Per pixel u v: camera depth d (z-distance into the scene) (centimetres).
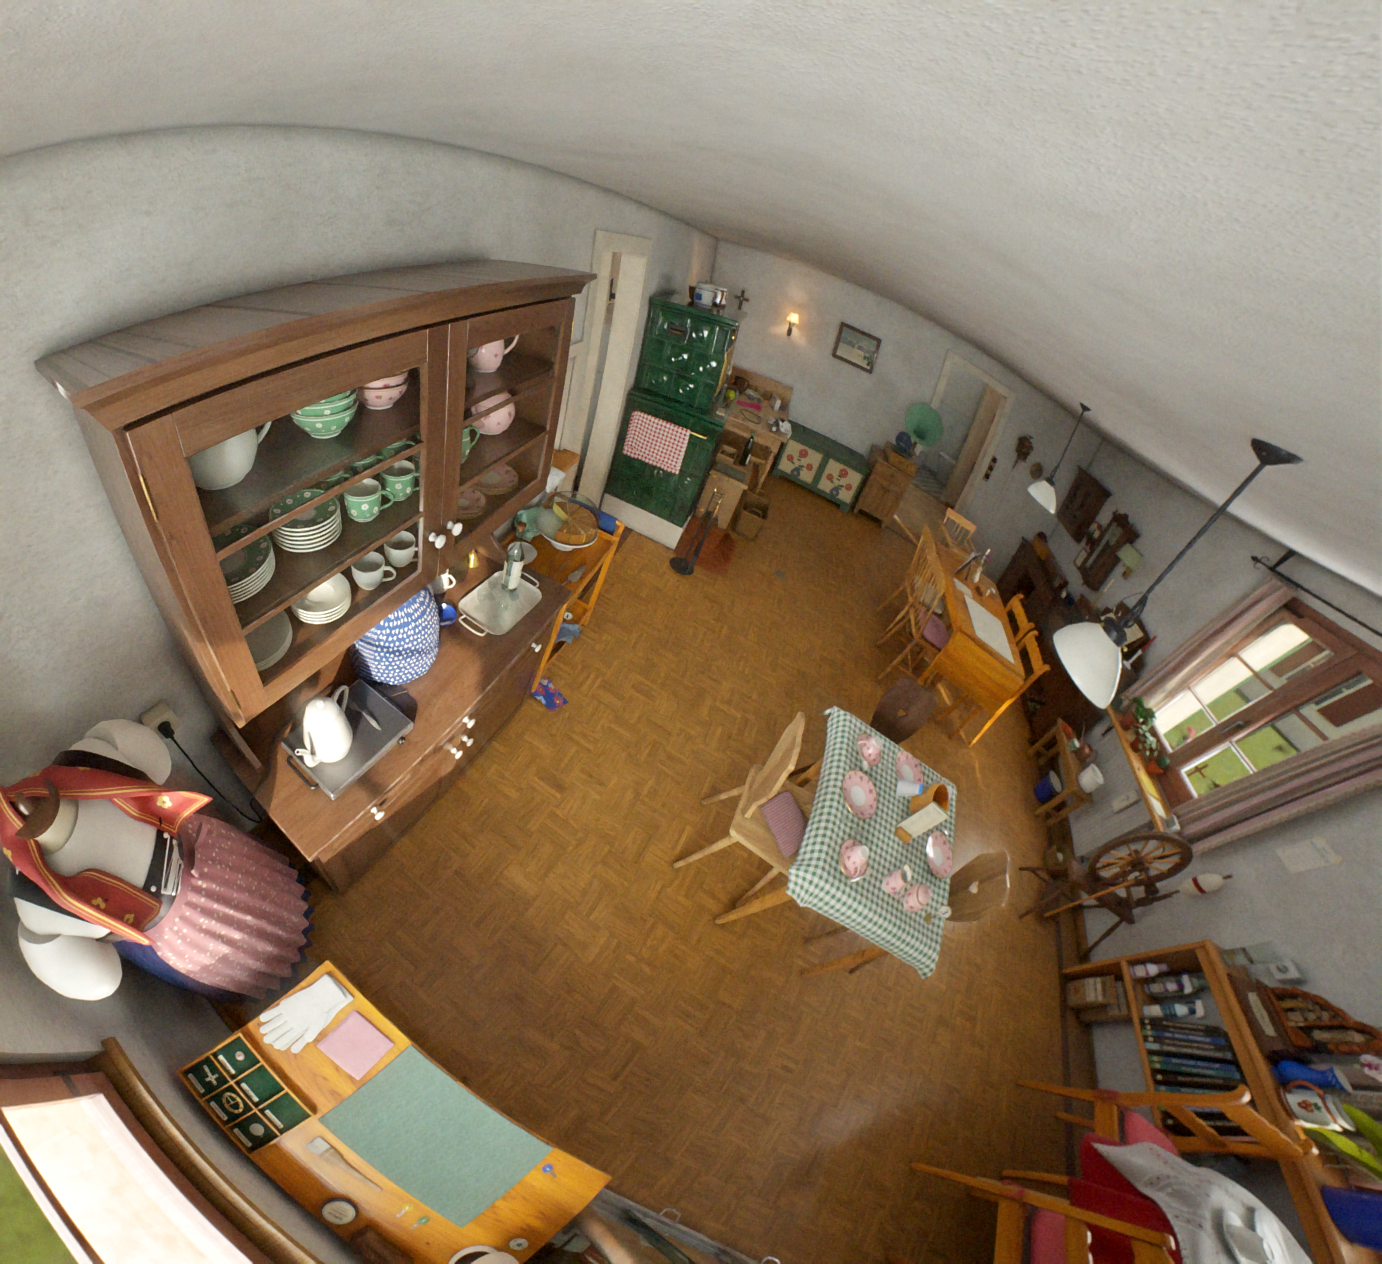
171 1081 59.8
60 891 47.7
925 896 47.4
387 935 144.6
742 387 354.2
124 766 70.0
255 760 116.3
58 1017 51.1
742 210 109.2
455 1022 116.0
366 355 66.5
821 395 335.4
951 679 129.9
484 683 136.3
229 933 82.6
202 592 65.0
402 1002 123.8
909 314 212.1
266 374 57.4
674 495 286.5
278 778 116.4
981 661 109.1
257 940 91.3
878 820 79.8
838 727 112.0
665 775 180.8
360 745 118.5
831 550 287.8
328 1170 44.4
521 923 142.7
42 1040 41.6
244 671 79.4
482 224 111.9
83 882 52.7
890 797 83.3
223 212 67.1
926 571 166.0
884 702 113.6
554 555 204.9
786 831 110.4
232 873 90.3
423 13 23.5
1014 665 88.0
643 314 242.3
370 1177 42.8
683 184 94.6
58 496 71.0
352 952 140.0
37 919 46.9
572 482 328.4
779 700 197.5
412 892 157.4
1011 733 105.7
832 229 74.4
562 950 131.5
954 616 135.1
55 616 79.5
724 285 365.2
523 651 145.8
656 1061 86.6
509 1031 110.4
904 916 51.0
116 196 53.9
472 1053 105.7
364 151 77.6
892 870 64.9
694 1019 95.1
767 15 9.3
